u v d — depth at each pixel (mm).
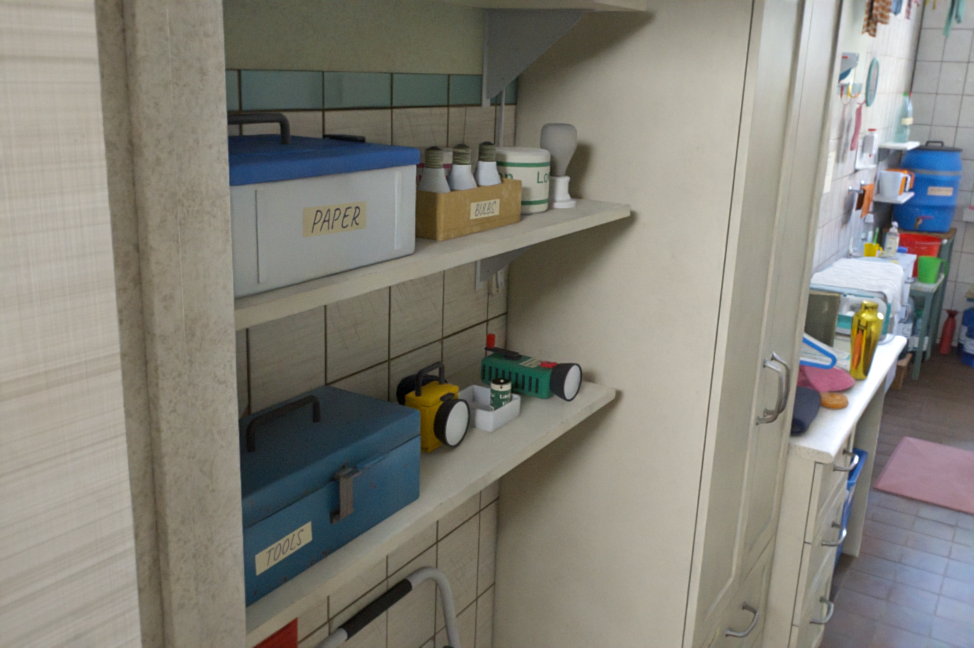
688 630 1781
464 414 1377
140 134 600
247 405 1257
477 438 1413
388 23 1373
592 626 1896
